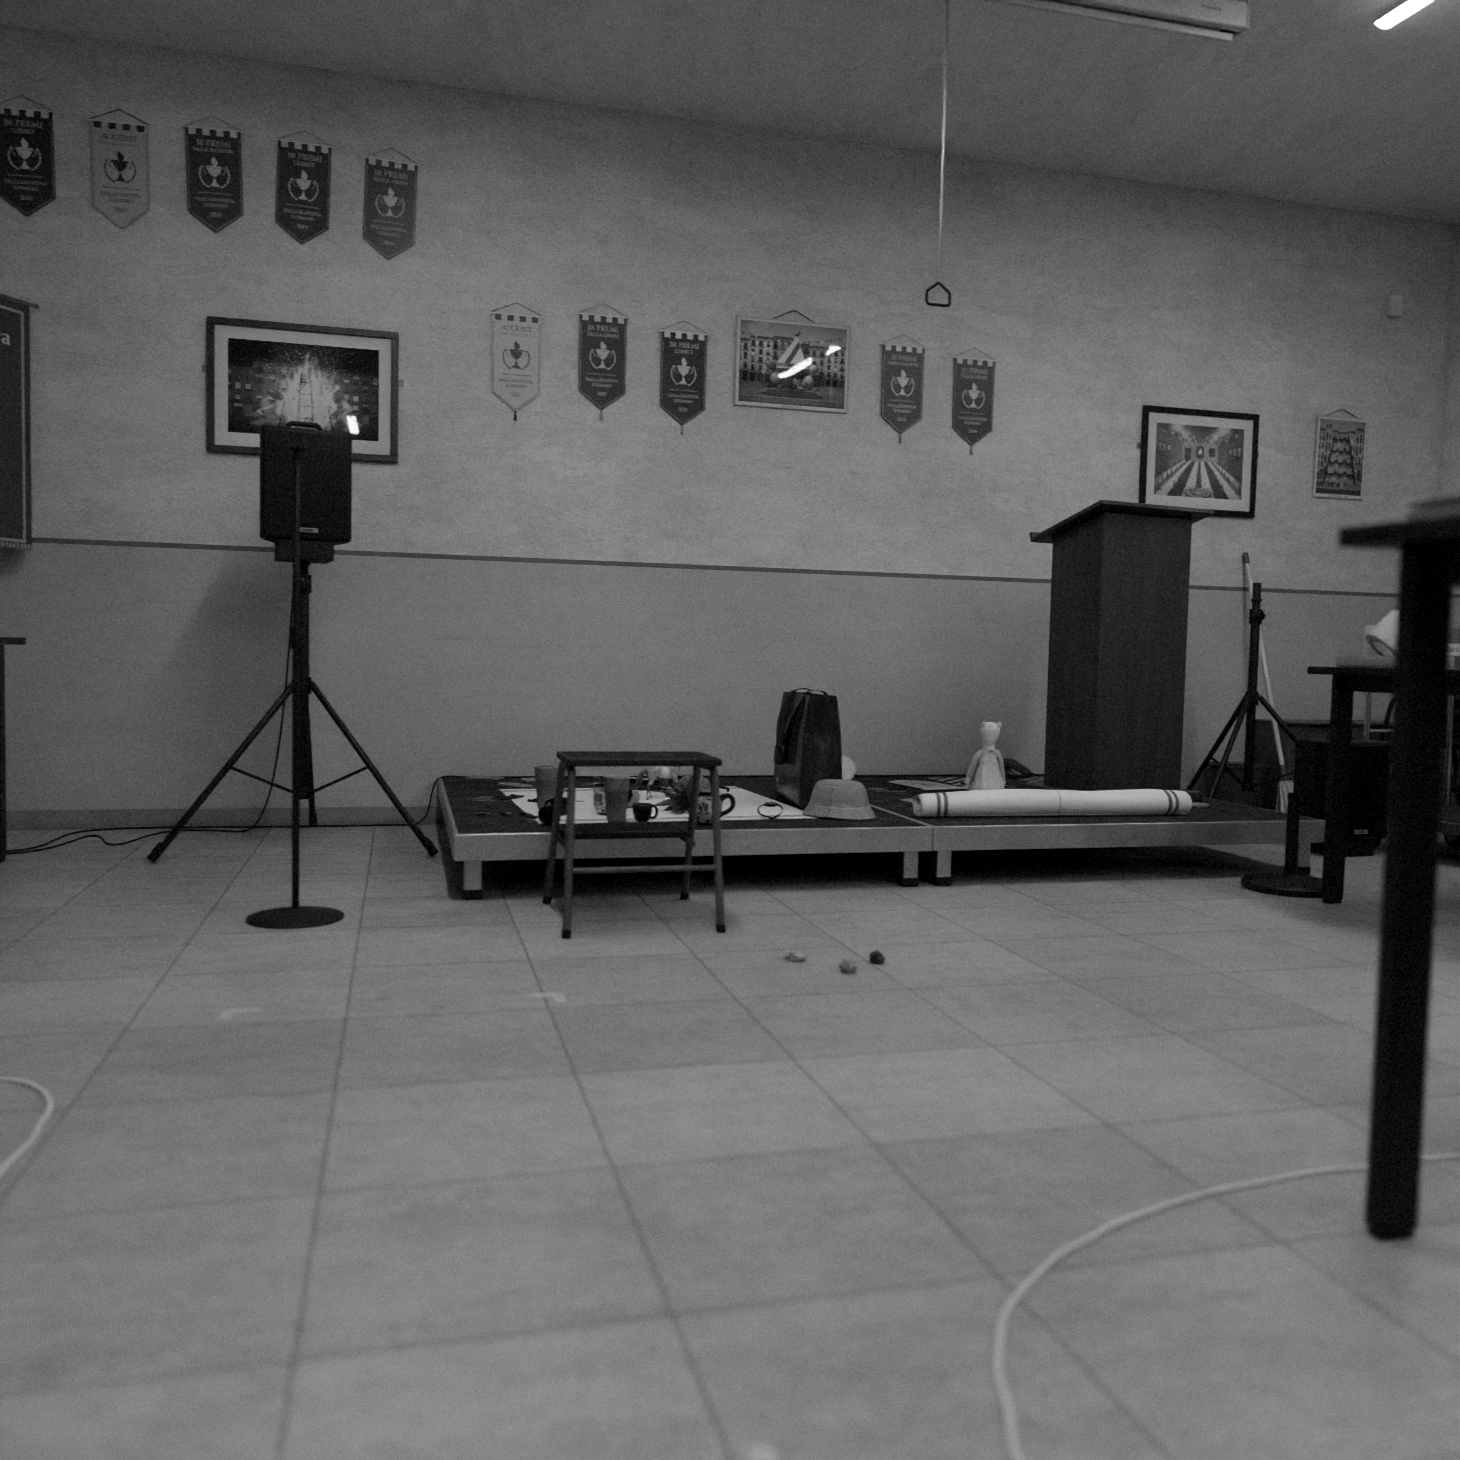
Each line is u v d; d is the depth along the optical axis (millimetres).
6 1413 1169
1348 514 6169
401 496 4996
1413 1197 1586
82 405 4677
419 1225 1567
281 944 3011
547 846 3610
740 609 5390
